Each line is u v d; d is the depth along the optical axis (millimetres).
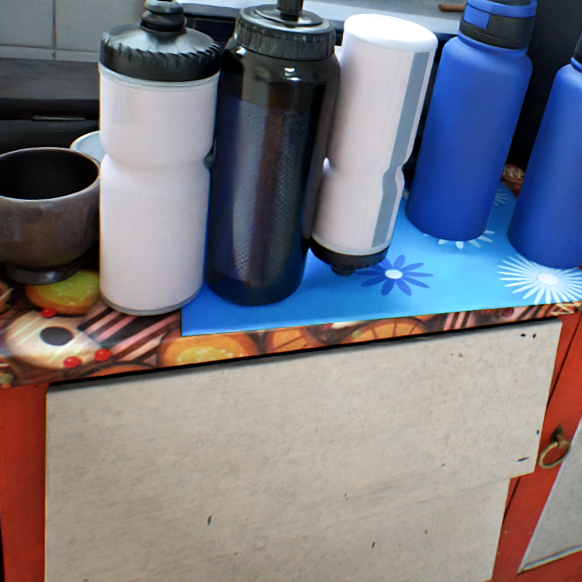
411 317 543
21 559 503
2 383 411
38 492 481
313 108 442
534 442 672
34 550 504
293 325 492
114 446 466
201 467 502
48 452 445
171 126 408
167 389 474
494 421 637
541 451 747
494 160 632
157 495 491
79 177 502
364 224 511
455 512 697
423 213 654
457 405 609
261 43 418
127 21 792
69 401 443
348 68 468
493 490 716
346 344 728
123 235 434
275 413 521
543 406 665
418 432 595
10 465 460
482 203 651
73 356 424
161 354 453
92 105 572
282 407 522
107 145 413
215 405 494
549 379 659
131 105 396
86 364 431
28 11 743
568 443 756
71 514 464
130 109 397
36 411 449
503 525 803
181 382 477
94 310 459
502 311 590
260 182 450
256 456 522
